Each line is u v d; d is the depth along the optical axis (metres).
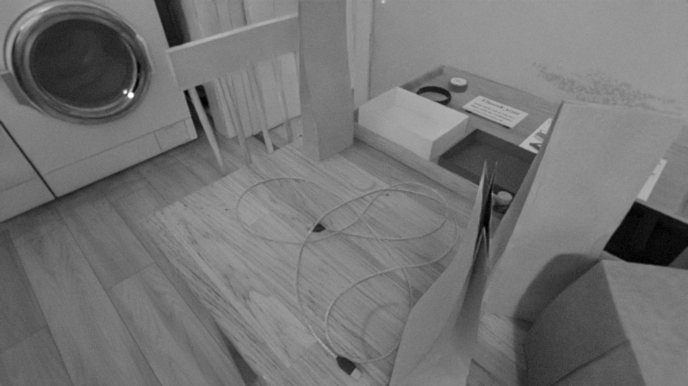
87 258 1.375
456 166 0.567
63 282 1.295
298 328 0.397
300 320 0.404
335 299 0.420
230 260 0.465
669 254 0.459
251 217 0.522
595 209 0.299
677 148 0.613
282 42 0.785
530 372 0.332
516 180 0.571
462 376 0.225
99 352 1.110
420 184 0.573
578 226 0.310
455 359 0.229
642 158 0.269
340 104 0.587
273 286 0.436
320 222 0.515
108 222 1.514
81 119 1.470
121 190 1.663
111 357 1.099
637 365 0.203
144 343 1.131
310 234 0.498
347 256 0.470
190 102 2.284
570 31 0.678
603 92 0.687
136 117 1.669
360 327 0.398
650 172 0.274
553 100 0.757
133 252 1.397
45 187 1.540
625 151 0.269
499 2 0.741
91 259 1.371
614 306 0.228
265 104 1.921
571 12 0.662
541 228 0.319
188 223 0.512
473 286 0.190
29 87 1.303
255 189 0.567
